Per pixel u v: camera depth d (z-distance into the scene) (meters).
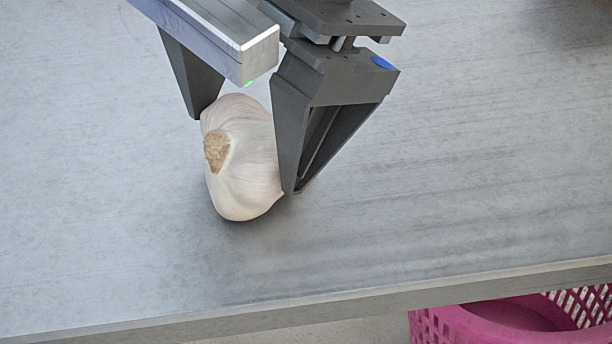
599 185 0.696
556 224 0.678
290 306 0.649
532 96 0.742
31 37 0.782
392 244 0.670
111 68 0.763
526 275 0.661
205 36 0.555
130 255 0.668
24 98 0.747
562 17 0.788
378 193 0.694
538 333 0.967
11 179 0.705
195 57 0.660
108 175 0.706
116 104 0.742
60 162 0.713
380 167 0.707
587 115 0.731
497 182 0.698
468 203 0.688
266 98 0.744
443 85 0.749
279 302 0.648
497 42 0.773
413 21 0.787
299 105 0.579
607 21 0.785
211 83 0.684
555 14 0.790
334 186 0.698
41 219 0.685
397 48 0.771
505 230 0.675
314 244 0.671
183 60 0.653
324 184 0.699
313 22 0.569
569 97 0.741
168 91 0.749
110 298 0.649
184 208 0.689
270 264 0.663
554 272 0.663
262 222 0.681
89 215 0.686
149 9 0.582
